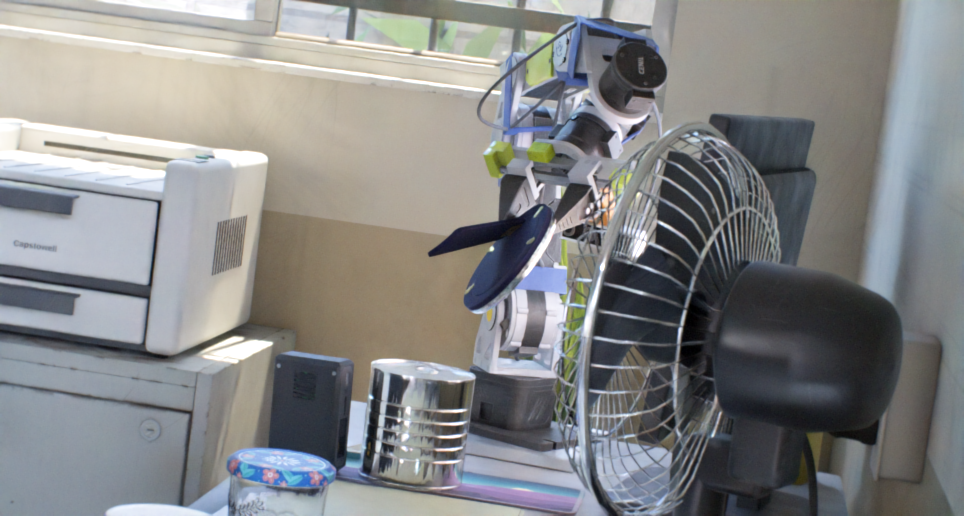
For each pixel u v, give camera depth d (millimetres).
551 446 2197
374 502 1882
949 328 1581
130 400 2529
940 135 1892
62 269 2552
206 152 2841
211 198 2602
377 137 2937
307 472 1568
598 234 2136
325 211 2957
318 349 2975
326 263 2963
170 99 2973
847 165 2852
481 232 1957
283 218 2966
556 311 2233
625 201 1250
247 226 2812
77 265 2549
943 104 1907
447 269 2940
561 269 2254
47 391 2544
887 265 2325
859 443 2366
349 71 2981
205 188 2567
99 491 2543
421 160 2932
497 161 2061
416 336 2954
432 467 1970
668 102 2878
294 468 1576
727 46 2861
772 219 1377
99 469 2541
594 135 2037
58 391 2553
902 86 2499
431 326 2950
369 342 2964
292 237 2966
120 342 2566
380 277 2954
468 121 2918
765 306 1275
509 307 2229
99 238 2542
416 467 1965
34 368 2542
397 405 1964
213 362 2596
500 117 2290
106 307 2548
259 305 2981
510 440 2206
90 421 2537
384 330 2960
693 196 1367
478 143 2919
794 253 2179
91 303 2551
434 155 2929
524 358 2722
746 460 1309
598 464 2234
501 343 2243
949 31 1954
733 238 1401
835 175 2856
